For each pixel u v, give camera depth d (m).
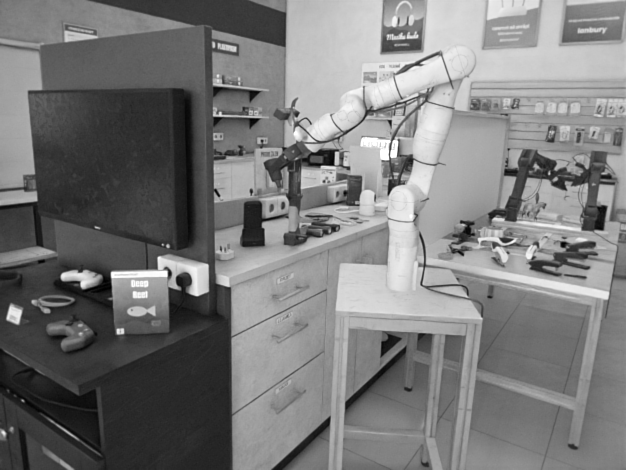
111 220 1.413
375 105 1.350
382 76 5.729
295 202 1.660
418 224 2.248
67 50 1.527
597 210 2.732
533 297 3.838
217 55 5.444
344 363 1.362
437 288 1.532
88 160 1.429
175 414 1.231
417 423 2.169
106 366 1.065
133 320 1.218
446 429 2.132
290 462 1.894
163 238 1.290
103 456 1.075
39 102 1.530
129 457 1.125
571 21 4.562
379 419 2.190
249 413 1.537
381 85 1.332
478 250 2.393
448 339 3.034
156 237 1.307
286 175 5.984
